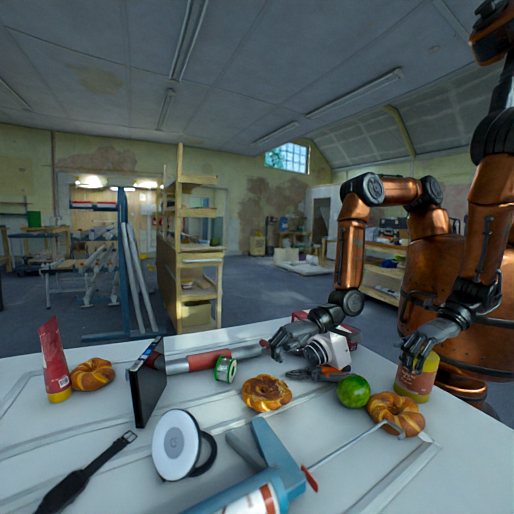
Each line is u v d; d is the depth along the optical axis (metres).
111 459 0.339
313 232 9.047
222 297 3.518
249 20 2.046
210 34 2.239
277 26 2.100
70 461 0.334
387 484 0.319
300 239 8.809
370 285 3.585
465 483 0.327
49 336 0.425
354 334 0.479
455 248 0.547
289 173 8.129
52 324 0.444
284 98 3.577
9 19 2.142
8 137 4.587
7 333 1.976
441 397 0.503
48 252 4.912
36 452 0.344
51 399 0.437
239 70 2.871
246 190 7.504
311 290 4.074
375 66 2.557
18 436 0.367
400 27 2.007
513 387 1.553
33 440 0.360
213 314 2.869
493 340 0.489
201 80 3.129
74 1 1.919
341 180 8.619
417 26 1.988
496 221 0.351
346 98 3.275
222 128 5.062
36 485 0.301
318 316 0.523
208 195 9.523
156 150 6.090
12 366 0.538
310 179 8.586
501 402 1.407
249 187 7.533
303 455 0.370
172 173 6.397
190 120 4.609
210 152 6.774
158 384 0.485
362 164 7.628
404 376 0.502
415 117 5.200
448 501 0.304
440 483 0.325
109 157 5.592
